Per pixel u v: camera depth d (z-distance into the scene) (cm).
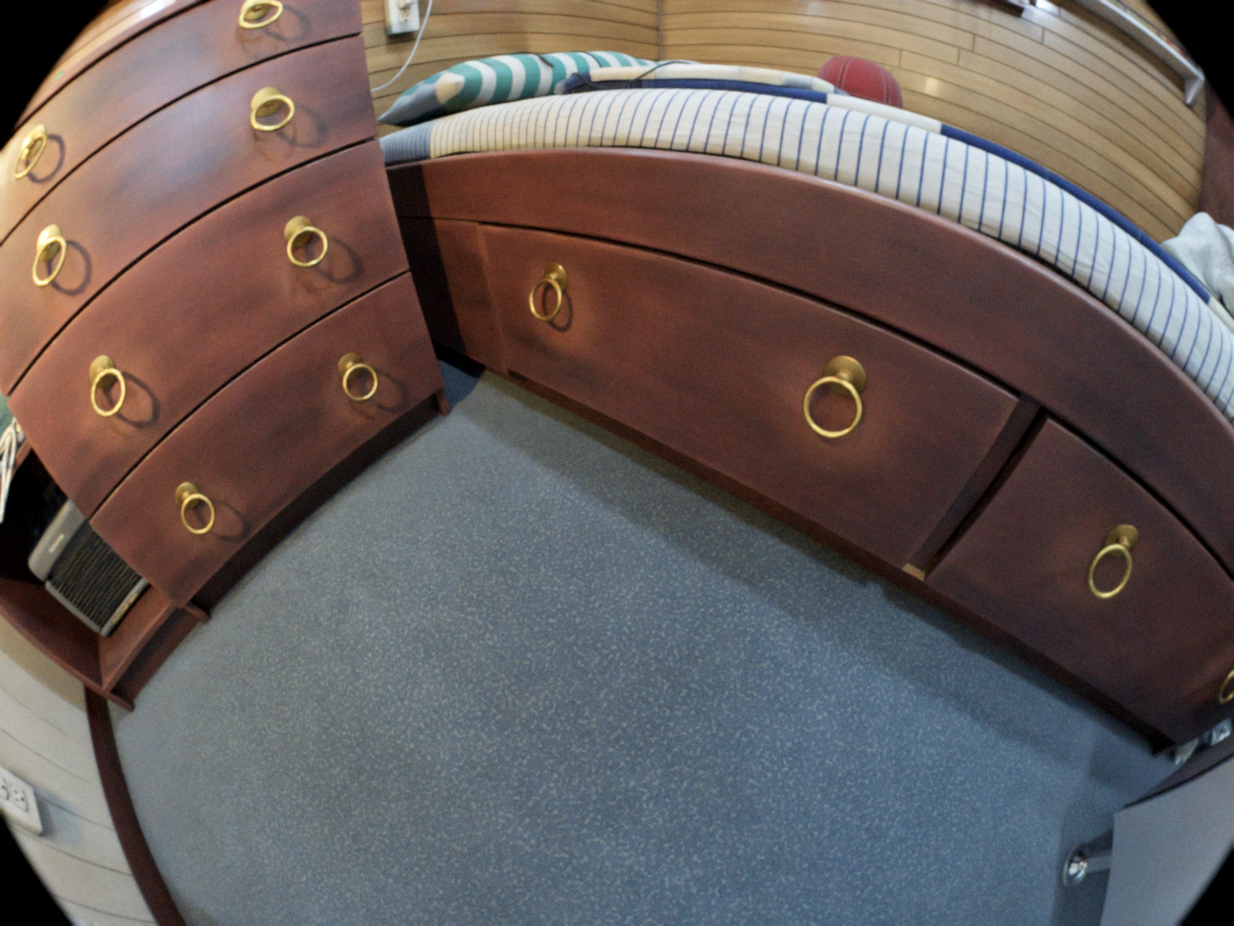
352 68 30.8
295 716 41.7
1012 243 21.0
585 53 57.0
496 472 69.8
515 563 58.5
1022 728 36.3
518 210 48.0
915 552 42.4
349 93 33.1
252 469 48.8
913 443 35.6
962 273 23.8
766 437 47.6
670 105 32.4
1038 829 25.8
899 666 45.9
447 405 79.1
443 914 28.1
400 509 65.0
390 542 60.8
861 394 36.6
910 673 45.0
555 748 42.3
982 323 24.9
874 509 43.2
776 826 35.2
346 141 37.5
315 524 63.1
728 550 59.0
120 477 29.5
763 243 33.5
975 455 31.5
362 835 33.0
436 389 73.0
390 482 69.0
